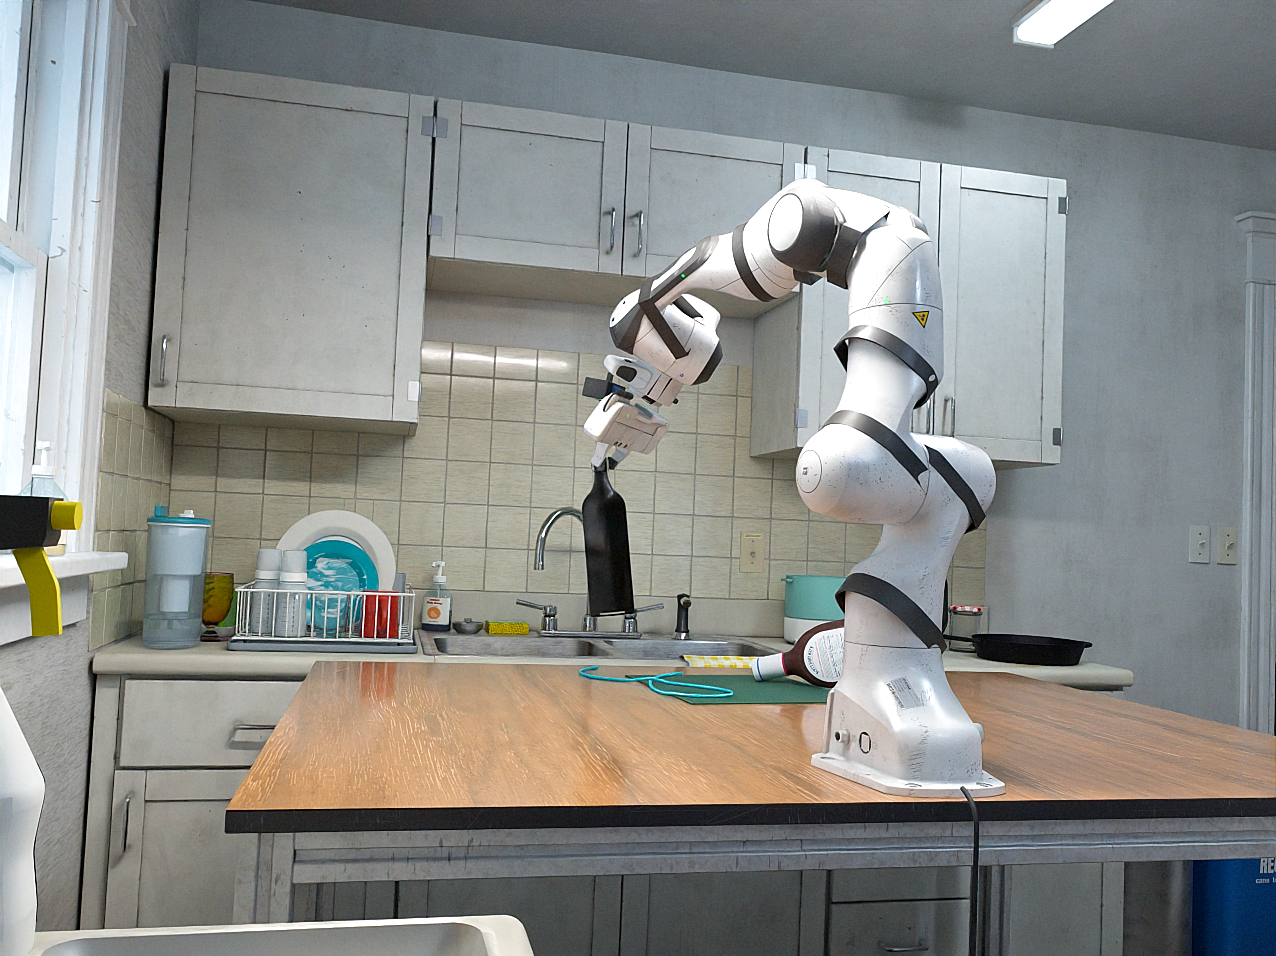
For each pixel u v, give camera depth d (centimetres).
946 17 258.5
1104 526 314.8
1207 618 321.5
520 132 245.5
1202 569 321.8
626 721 144.2
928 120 307.0
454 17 269.3
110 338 198.4
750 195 257.5
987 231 271.4
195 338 228.1
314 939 59.2
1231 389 326.5
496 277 256.4
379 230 237.5
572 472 279.6
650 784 107.9
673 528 285.1
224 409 228.4
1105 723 160.4
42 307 173.8
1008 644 246.6
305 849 93.9
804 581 267.2
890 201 265.7
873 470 116.4
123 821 192.4
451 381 273.5
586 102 284.6
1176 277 323.7
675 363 163.8
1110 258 318.8
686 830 101.3
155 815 197.6
